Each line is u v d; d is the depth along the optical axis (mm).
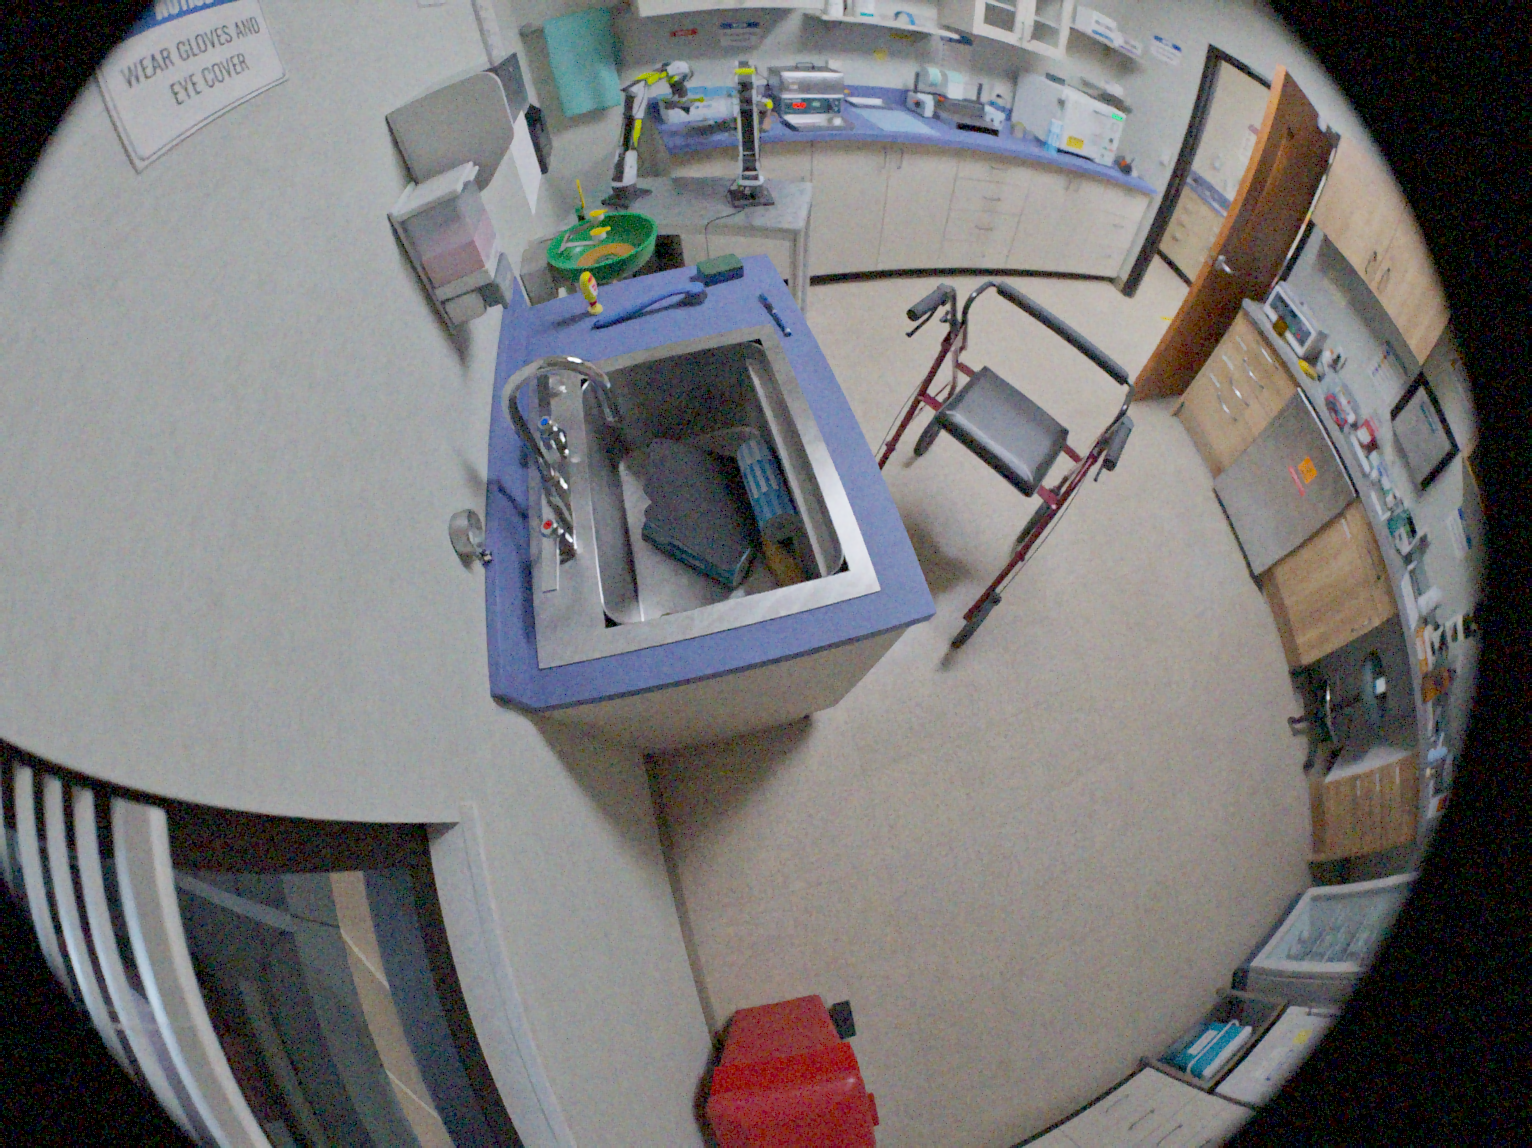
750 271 1030
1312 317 735
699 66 1552
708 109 1592
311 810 226
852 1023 982
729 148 1562
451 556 554
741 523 959
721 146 1517
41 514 59
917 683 1482
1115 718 1320
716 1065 897
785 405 858
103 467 104
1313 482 922
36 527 55
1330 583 871
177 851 120
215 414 200
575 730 860
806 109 1560
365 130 345
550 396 821
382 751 331
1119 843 1119
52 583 65
